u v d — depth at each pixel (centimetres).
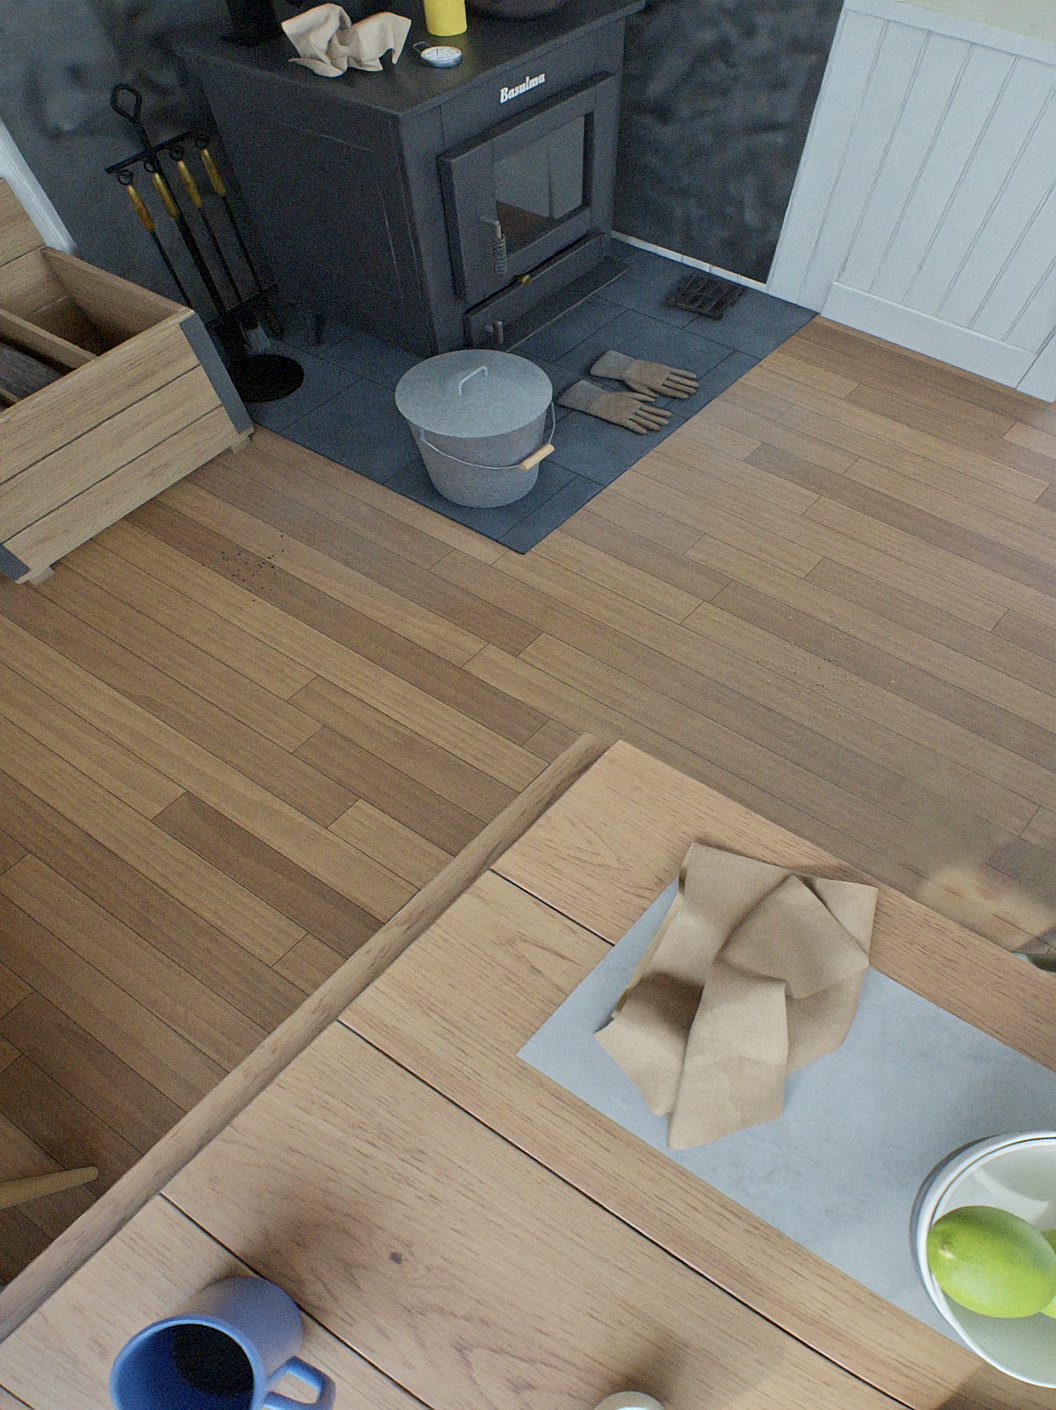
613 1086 60.3
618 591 170.2
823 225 192.7
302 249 171.8
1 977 133.5
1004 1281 42.6
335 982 67.2
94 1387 51.1
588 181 171.0
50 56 143.9
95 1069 126.7
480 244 158.2
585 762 76.6
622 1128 59.0
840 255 196.6
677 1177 57.4
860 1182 57.1
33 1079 126.0
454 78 131.2
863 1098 59.7
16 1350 52.1
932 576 171.7
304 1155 58.2
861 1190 56.8
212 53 136.9
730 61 169.3
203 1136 61.7
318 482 185.4
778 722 155.5
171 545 177.0
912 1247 49.9
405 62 134.1
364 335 208.1
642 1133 58.7
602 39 149.3
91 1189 118.7
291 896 140.0
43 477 156.0
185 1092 125.2
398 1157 58.2
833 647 163.4
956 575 171.8
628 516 179.9
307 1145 58.6
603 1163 57.9
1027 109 150.0
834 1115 59.2
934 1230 46.0
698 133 186.9
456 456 160.9
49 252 165.9
